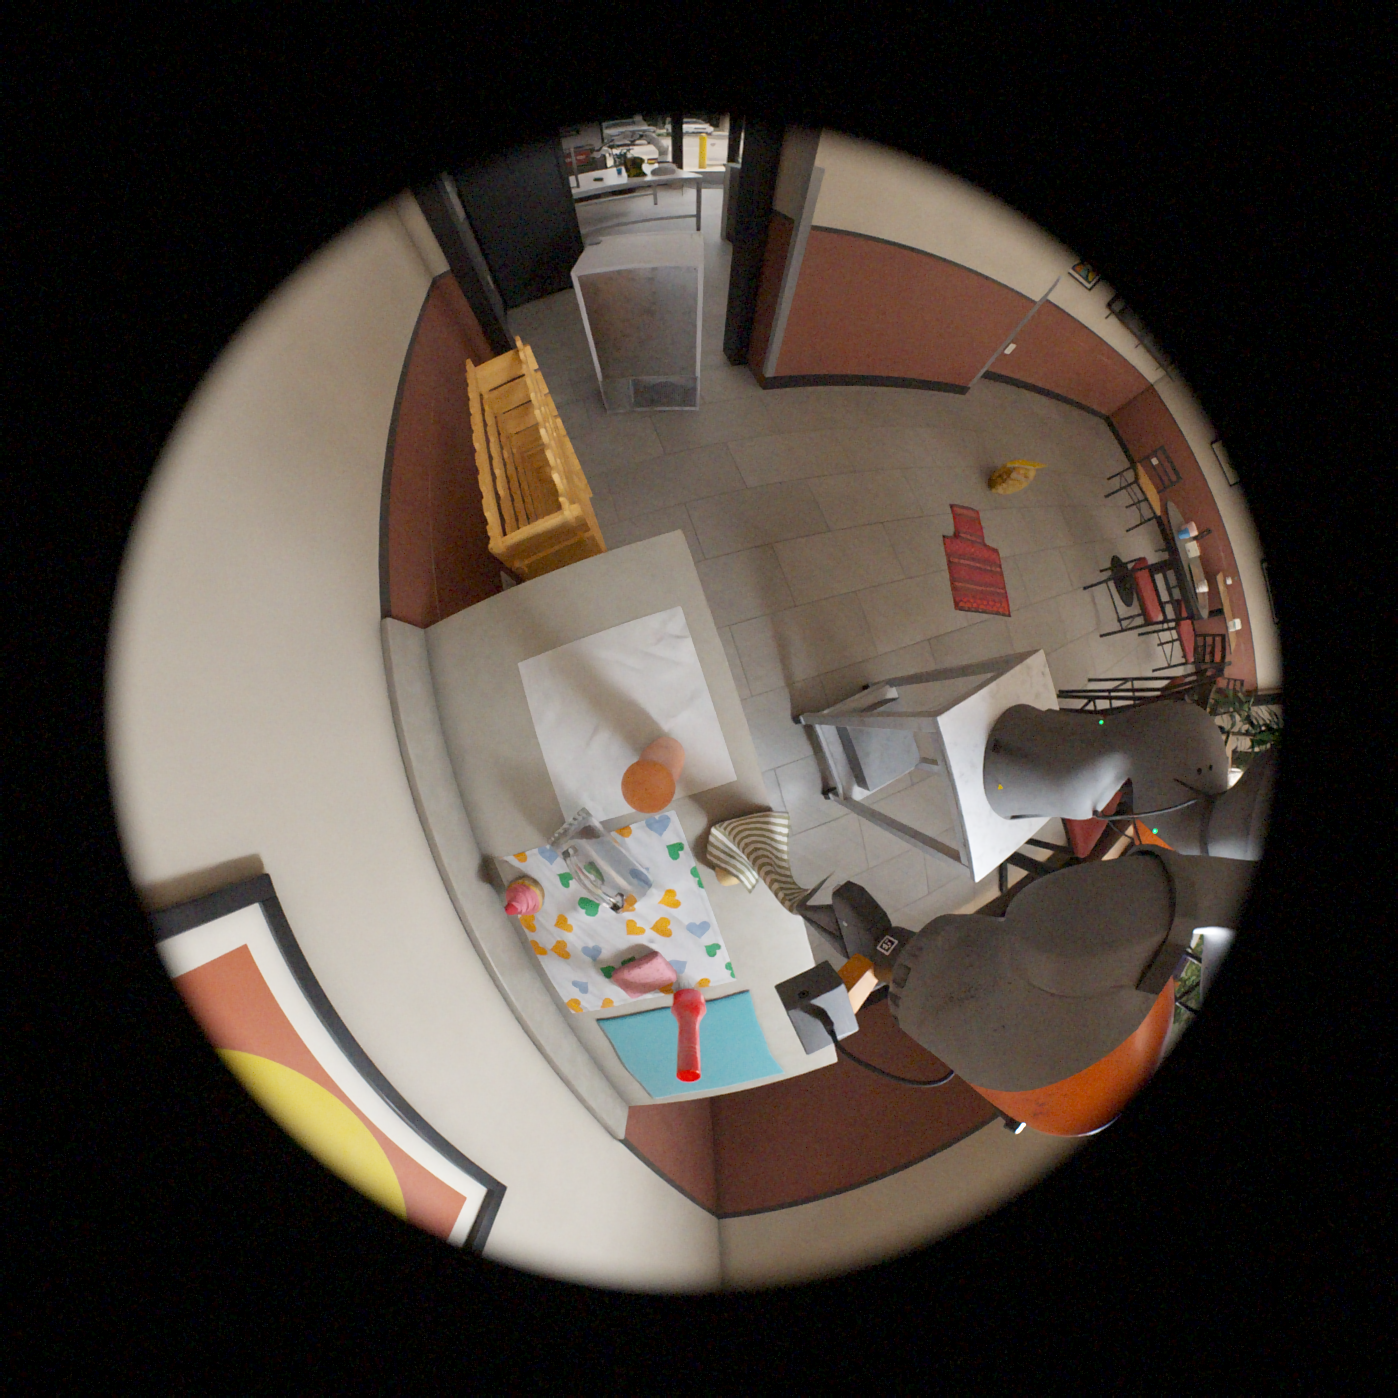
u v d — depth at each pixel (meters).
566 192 0.659
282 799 0.216
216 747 0.144
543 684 0.543
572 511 0.613
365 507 0.417
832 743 1.239
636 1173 0.366
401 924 0.320
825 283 0.819
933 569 1.491
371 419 0.403
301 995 0.133
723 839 0.531
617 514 1.489
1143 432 1.153
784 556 1.486
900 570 1.489
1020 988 0.093
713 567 1.481
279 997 0.109
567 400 1.514
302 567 0.284
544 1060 0.419
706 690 0.545
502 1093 0.291
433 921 0.378
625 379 1.264
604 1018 0.523
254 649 0.207
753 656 1.469
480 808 0.536
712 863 0.506
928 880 1.438
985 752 0.546
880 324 1.040
